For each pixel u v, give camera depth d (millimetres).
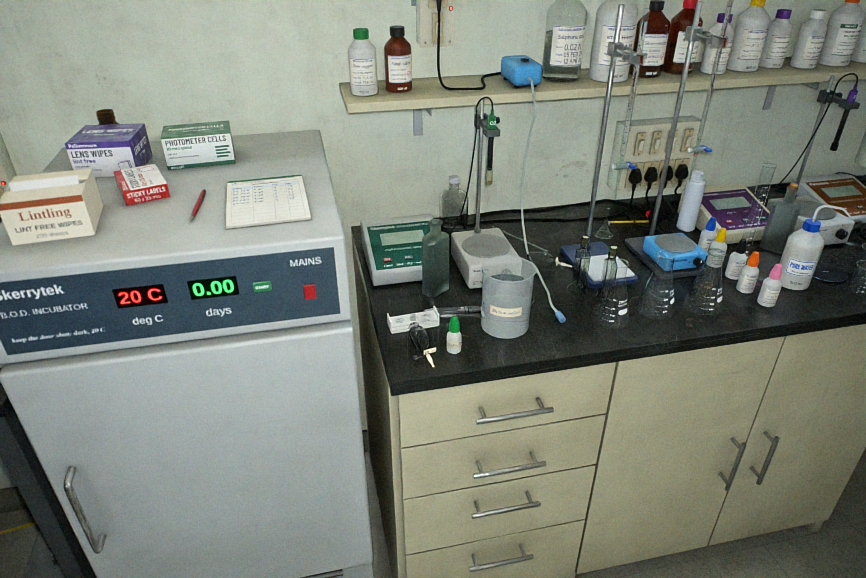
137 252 1027
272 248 1057
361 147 1668
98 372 1085
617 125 1790
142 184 1192
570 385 1347
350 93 1477
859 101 1944
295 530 1412
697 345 1341
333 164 1676
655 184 1862
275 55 1502
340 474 1350
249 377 1162
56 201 1034
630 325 1367
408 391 1227
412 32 1543
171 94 1496
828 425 1641
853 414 1640
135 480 1231
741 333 1352
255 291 1088
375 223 1607
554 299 1455
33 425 1113
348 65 1551
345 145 1656
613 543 1709
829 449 1702
